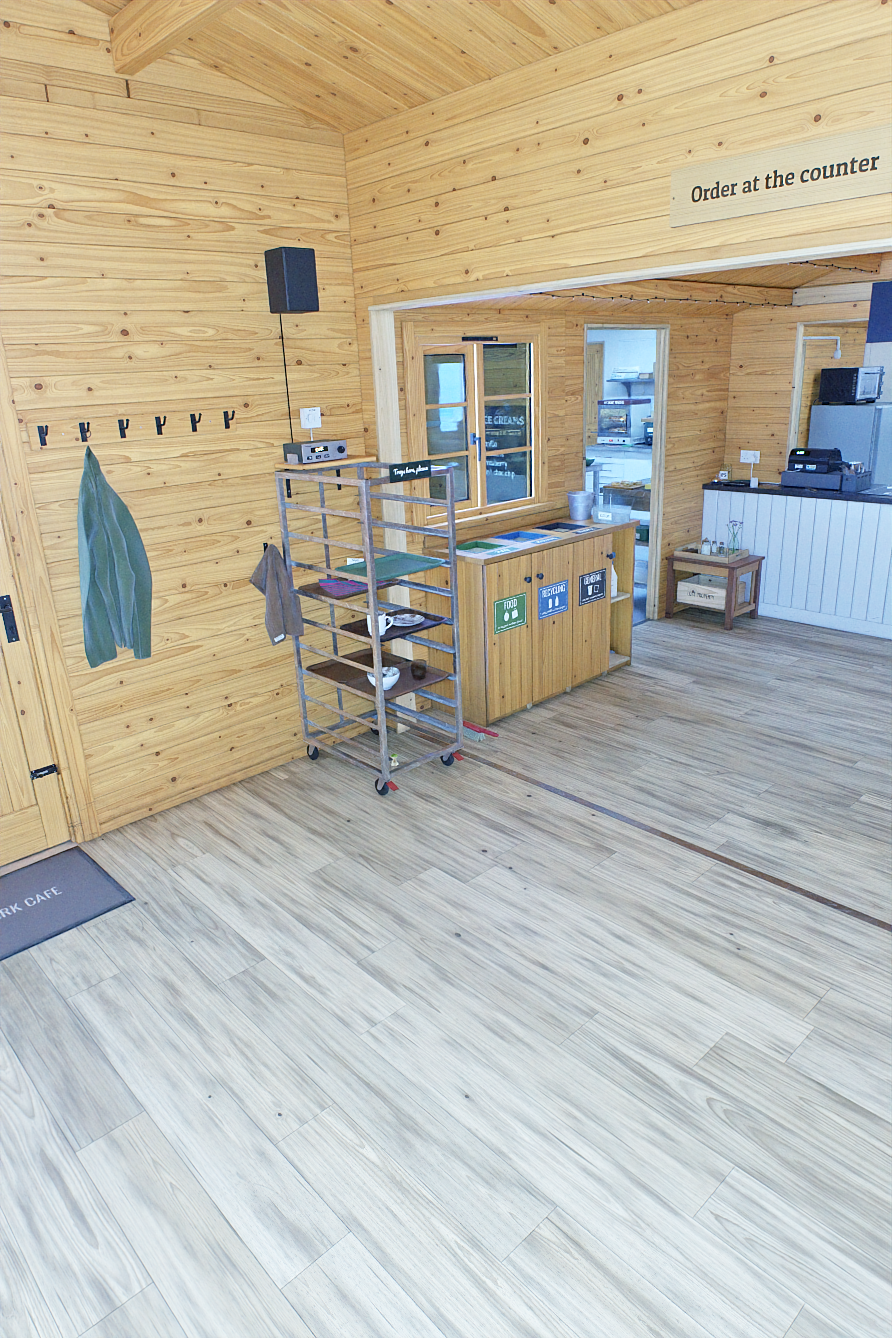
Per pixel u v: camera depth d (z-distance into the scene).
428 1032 2.386
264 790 3.838
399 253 3.514
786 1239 1.767
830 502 5.515
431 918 2.886
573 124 2.769
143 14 2.697
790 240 2.367
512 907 2.925
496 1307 1.665
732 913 2.836
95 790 3.467
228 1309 1.681
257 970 2.668
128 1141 2.075
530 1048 2.312
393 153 3.391
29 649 3.184
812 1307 1.633
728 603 5.730
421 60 2.902
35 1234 1.848
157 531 3.406
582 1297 1.676
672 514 5.950
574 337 4.850
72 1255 1.799
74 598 3.238
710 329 5.774
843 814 3.411
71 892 3.111
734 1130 2.031
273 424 3.657
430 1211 1.868
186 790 3.762
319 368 3.751
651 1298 1.667
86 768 3.399
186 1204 1.907
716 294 4.944
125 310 3.131
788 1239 1.766
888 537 5.303
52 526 3.123
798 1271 1.701
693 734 4.207
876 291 5.169
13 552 3.056
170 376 3.301
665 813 3.486
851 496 5.377
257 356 3.535
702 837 3.297
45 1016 2.505
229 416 3.488
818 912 2.818
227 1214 1.880
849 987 2.474
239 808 3.686
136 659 3.465
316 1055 2.321
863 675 4.869
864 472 5.668
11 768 3.255
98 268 3.031
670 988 2.509
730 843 3.247
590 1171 1.945
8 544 3.038
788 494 5.679
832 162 2.218
